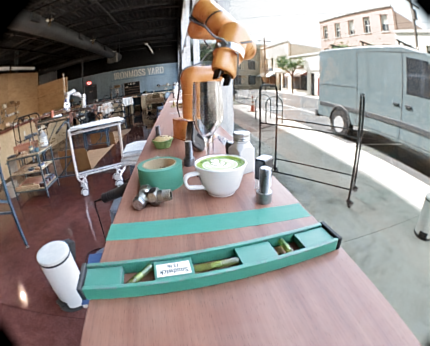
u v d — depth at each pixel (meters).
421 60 2.558
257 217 0.396
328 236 0.310
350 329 0.181
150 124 8.054
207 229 0.368
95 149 5.261
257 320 0.212
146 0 5.369
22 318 1.024
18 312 1.058
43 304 1.218
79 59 9.182
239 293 0.248
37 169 2.731
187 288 0.253
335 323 0.193
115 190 1.120
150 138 0.977
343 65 4.911
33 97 7.478
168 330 0.200
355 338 0.169
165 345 0.183
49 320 1.102
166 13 6.984
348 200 2.455
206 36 0.711
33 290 1.314
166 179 0.484
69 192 3.049
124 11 5.972
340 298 0.223
